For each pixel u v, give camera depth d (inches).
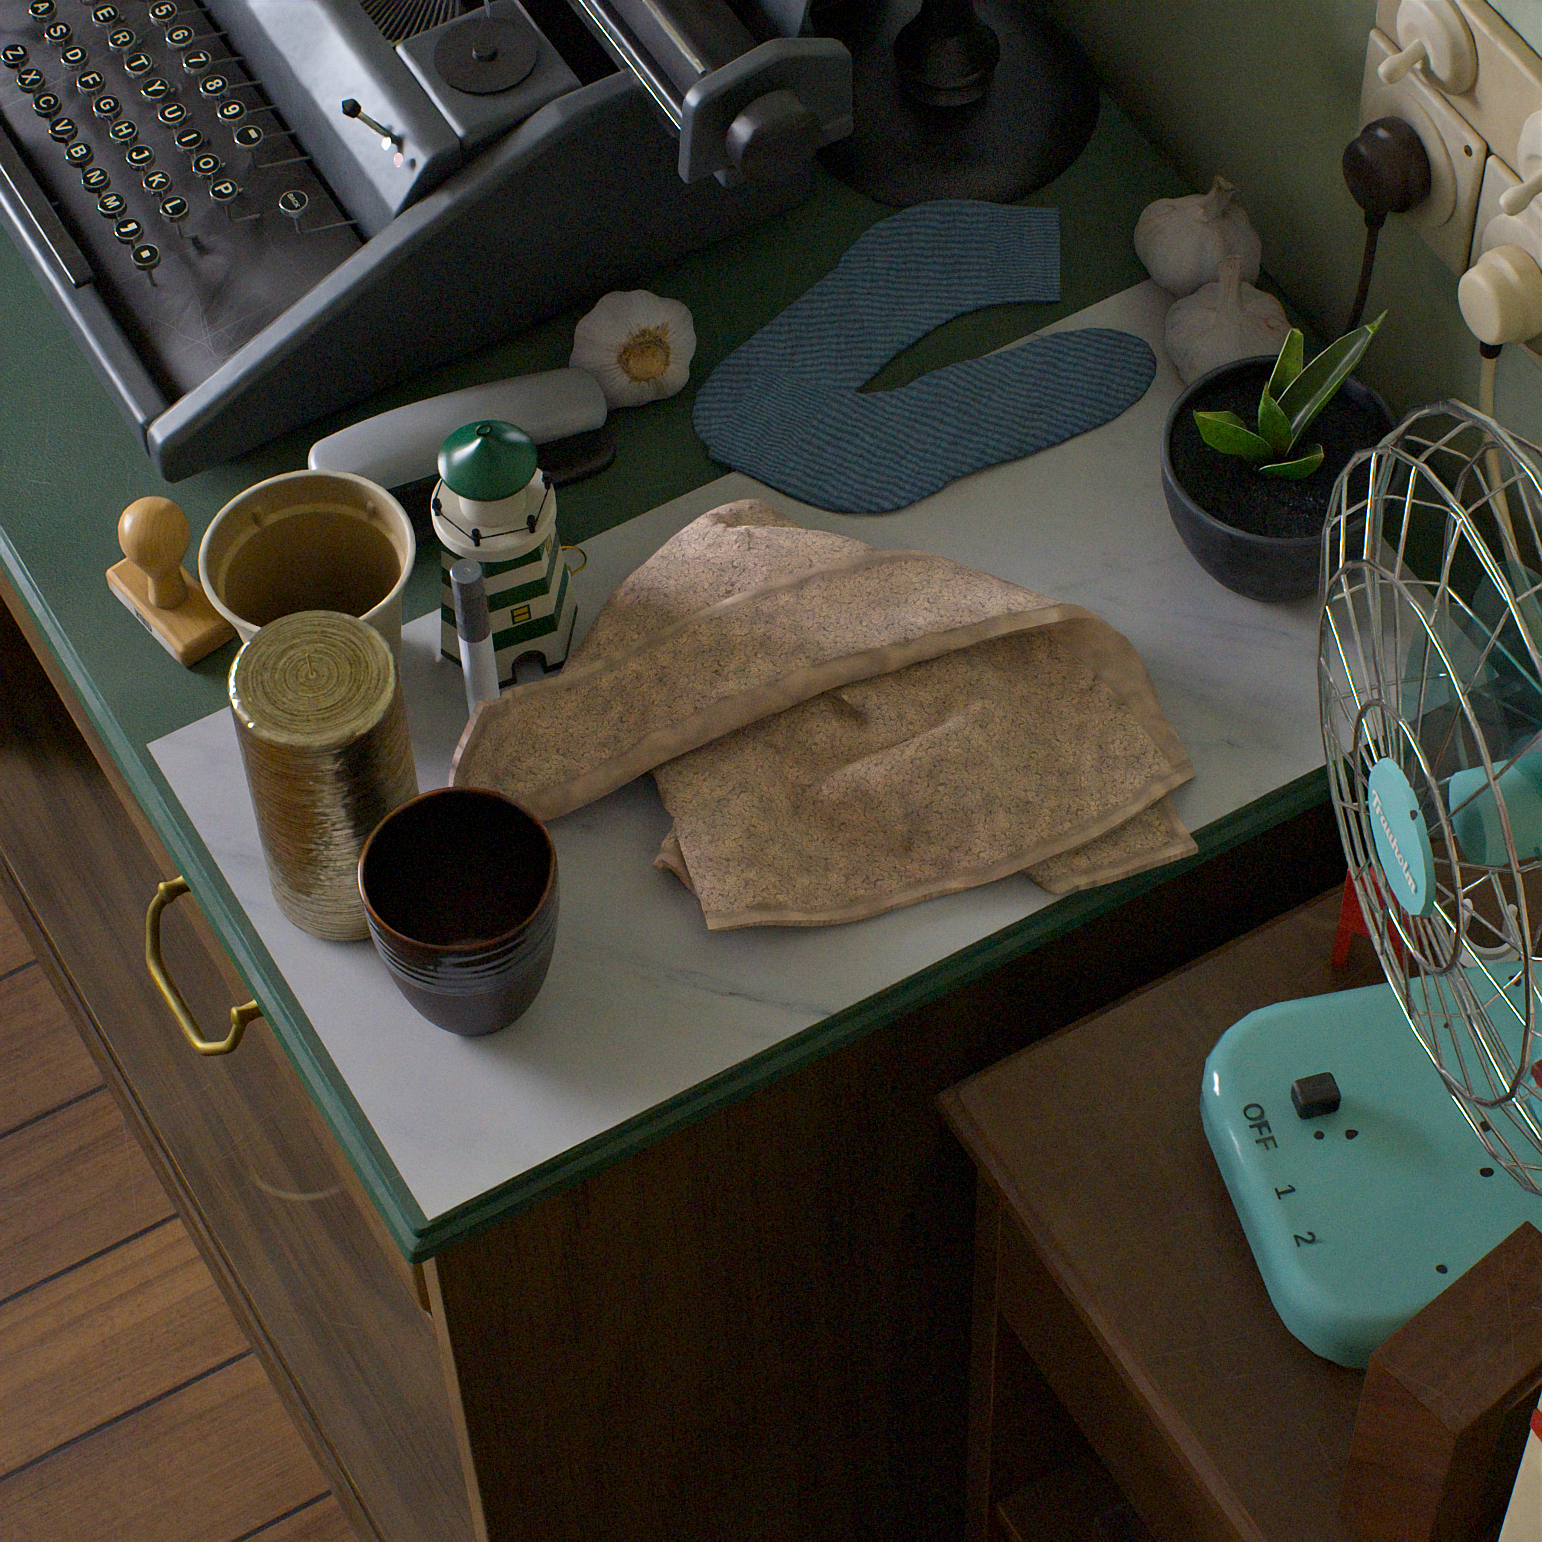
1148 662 71.62
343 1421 93.56
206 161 74.85
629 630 70.84
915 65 77.99
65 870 102.51
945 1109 67.78
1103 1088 67.65
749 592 70.34
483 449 67.97
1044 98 78.67
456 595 66.56
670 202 75.25
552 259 74.69
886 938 68.47
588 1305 71.22
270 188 75.55
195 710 71.64
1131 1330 65.08
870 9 80.34
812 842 69.19
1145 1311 65.27
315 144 75.39
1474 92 68.40
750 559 70.77
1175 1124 67.22
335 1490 94.60
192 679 72.03
